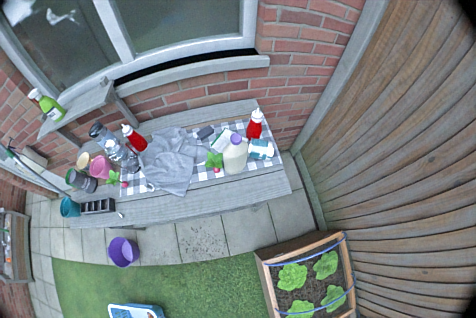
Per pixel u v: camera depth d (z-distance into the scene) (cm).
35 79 32.4
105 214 59.3
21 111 33.7
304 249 84.8
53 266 99.6
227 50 63.3
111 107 64.9
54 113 38.6
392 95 44.0
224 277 117.5
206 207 61.8
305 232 131.9
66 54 71.8
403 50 29.1
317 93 91.5
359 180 77.9
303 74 75.2
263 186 65.0
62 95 51.5
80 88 53.1
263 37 53.0
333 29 48.4
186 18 133.1
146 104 71.9
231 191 64.4
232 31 162.1
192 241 131.0
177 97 74.2
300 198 145.6
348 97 72.9
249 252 126.8
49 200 139.3
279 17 44.5
